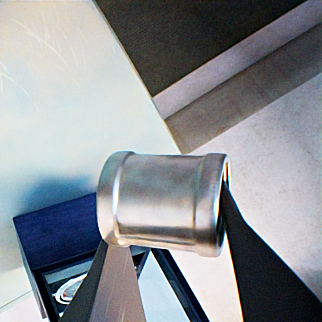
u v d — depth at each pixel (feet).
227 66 5.466
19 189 0.985
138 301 0.566
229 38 4.960
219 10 4.477
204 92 5.846
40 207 1.089
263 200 5.046
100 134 0.902
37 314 5.145
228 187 0.501
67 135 0.869
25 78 0.695
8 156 0.866
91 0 0.598
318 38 5.074
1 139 0.812
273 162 5.086
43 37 0.630
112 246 0.547
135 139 0.960
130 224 0.474
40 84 0.718
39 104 0.762
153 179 0.452
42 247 1.039
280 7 4.666
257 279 0.347
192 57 5.100
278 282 0.330
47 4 0.577
